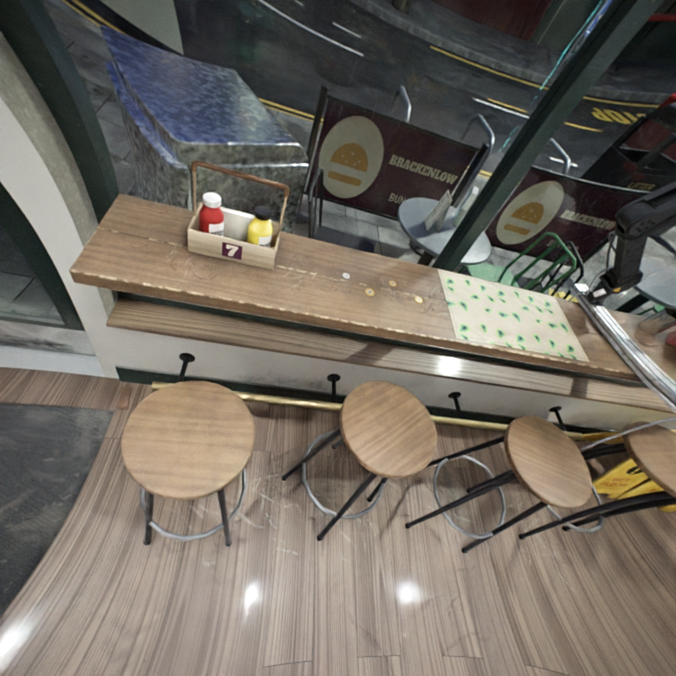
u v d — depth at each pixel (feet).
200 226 2.859
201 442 3.038
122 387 5.573
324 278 3.304
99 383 5.522
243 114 5.344
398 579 5.133
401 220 6.507
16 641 4.010
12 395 5.120
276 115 13.122
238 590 4.516
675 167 13.841
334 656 4.441
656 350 4.267
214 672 4.108
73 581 4.218
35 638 4.023
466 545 5.719
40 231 3.495
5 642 4.005
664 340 4.449
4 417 4.935
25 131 2.874
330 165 8.707
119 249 2.792
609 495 7.074
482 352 3.481
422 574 5.268
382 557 5.246
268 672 4.212
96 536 4.445
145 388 5.692
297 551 4.969
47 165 3.042
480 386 6.107
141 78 4.960
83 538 4.412
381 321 3.189
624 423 7.481
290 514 5.227
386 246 10.111
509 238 10.472
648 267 8.497
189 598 4.344
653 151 12.778
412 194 9.284
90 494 4.663
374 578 5.050
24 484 4.575
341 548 5.157
